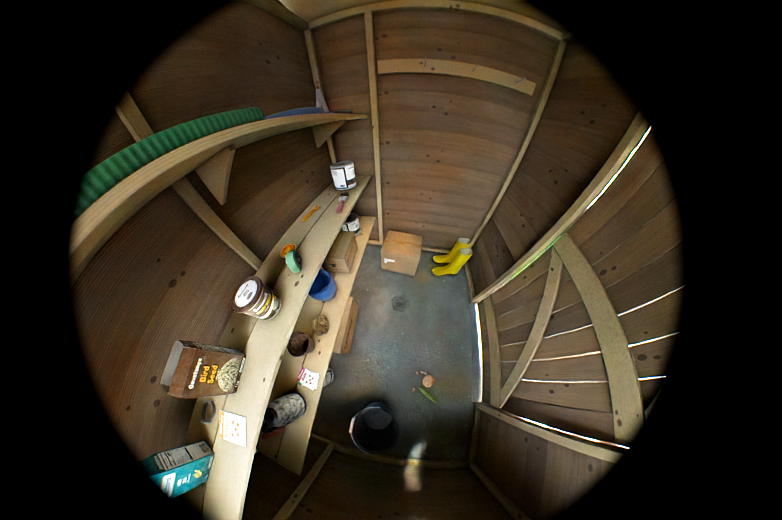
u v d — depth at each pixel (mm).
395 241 1277
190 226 237
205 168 190
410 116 615
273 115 209
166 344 167
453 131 626
